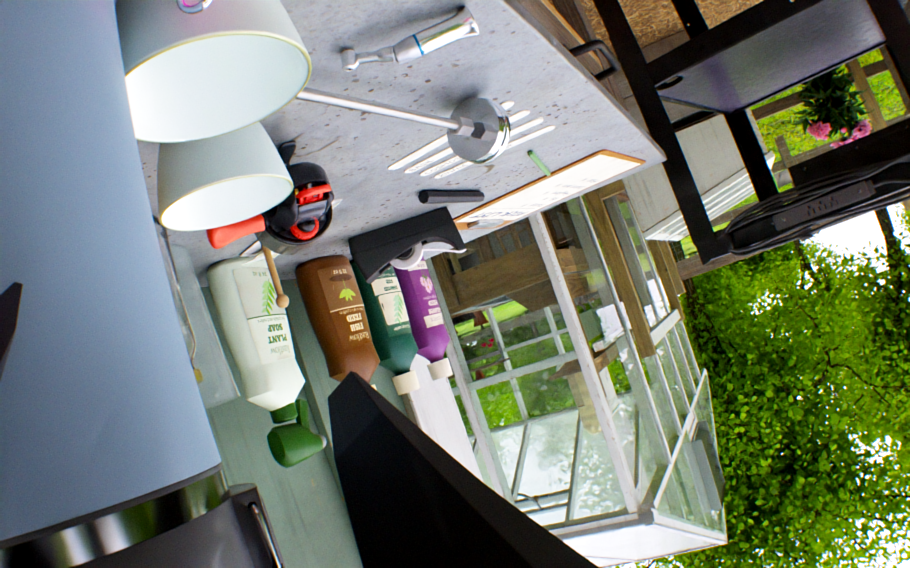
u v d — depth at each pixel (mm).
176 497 116
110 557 101
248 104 266
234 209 398
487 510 107
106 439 108
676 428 3584
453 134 522
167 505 114
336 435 134
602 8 1288
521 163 793
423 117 453
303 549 889
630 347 3208
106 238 122
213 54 262
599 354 3139
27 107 112
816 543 12347
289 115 431
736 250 1175
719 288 44656
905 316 20950
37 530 94
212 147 326
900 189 963
